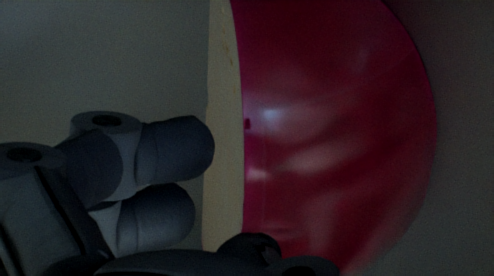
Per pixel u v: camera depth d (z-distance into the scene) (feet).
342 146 1.106
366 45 1.118
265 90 1.078
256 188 1.093
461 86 1.148
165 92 1.370
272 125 1.080
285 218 1.121
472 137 1.172
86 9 1.369
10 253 0.744
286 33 1.096
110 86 1.415
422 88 1.156
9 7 1.439
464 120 1.167
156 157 0.911
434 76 1.159
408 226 1.255
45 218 0.750
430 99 1.168
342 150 1.107
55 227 0.733
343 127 1.103
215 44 1.232
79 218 0.739
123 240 0.949
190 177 0.937
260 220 1.117
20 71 1.490
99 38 1.383
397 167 1.155
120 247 0.952
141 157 0.905
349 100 1.104
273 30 1.095
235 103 1.117
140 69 1.373
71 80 1.447
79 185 0.841
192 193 1.436
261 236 1.009
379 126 1.122
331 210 1.130
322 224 1.138
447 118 1.176
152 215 0.957
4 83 1.519
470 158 1.187
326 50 1.100
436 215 1.249
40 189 0.780
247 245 0.982
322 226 1.139
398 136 1.140
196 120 0.939
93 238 0.717
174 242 0.977
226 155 1.198
